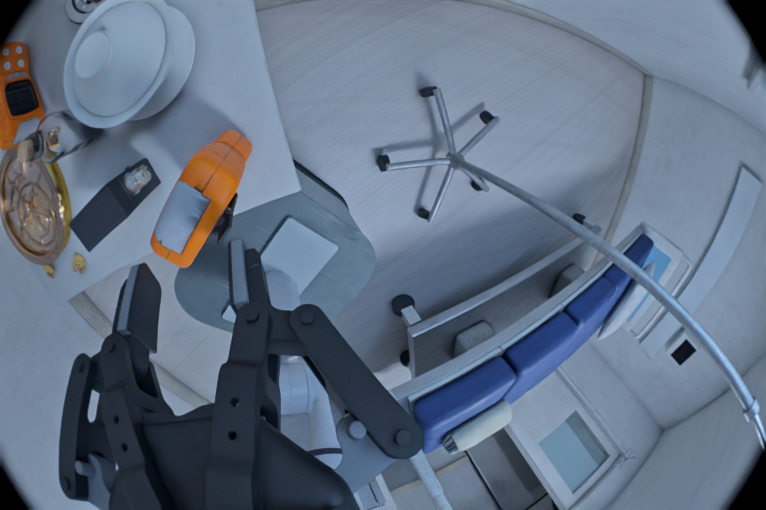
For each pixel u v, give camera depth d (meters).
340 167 0.808
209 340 0.992
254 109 0.185
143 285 0.081
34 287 0.309
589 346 2.803
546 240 1.637
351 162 0.812
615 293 0.978
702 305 1.091
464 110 0.840
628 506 0.805
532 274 1.258
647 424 1.601
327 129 0.718
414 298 1.368
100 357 0.053
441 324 1.130
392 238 1.067
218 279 0.538
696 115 0.739
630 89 1.105
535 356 0.805
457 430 0.838
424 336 1.133
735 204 0.578
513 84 0.832
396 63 0.662
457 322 1.184
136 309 0.071
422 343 1.167
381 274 1.164
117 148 0.141
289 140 0.693
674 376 1.399
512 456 4.506
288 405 0.344
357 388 0.067
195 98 0.156
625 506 0.846
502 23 0.652
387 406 0.064
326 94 0.653
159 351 0.904
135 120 0.138
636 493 0.880
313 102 0.654
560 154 1.182
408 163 0.789
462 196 1.082
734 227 0.629
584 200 1.591
